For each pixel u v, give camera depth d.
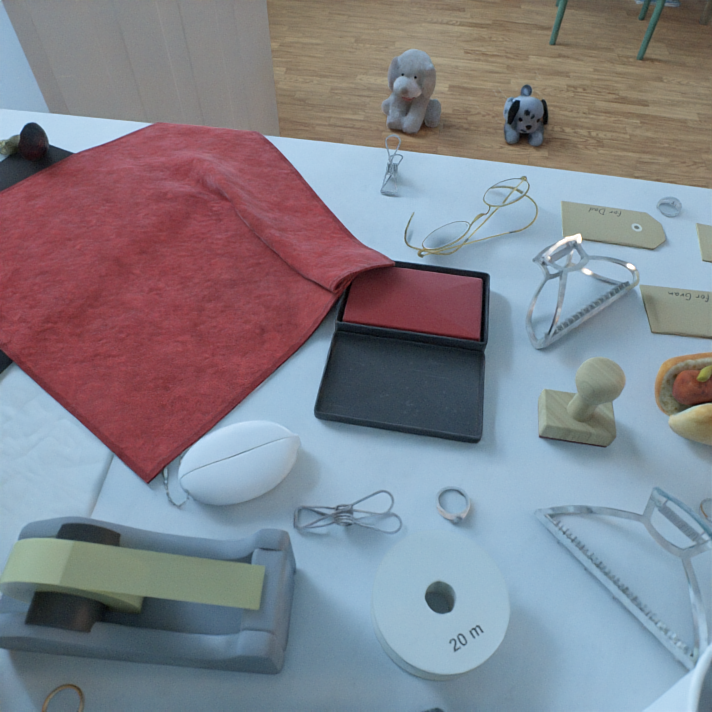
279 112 1.980
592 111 2.030
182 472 0.325
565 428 0.346
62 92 0.997
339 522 0.324
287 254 0.441
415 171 0.533
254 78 1.383
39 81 0.953
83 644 0.244
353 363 0.390
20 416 0.362
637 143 1.908
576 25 2.487
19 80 0.982
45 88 0.968
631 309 0.430
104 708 0.265
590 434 0.345
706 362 0.346
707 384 0.332
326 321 0.417
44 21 0.911
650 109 2.050
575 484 0.341
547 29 2.452
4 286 0.424
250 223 0.462
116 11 1.006
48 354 0.389
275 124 1.535
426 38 2.366
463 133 1.919
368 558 0.312
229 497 0.319
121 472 0.340
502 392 0.381
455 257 0.461
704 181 1.783
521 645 0.286
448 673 0.256
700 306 0.430
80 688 0.270
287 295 0.428
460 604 0.275
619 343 0.409
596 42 2.385
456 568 0.286
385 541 0.318
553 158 1.839
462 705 0.269
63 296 0.418
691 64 2.286
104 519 0.322
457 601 0.276
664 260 0.465
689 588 0.295
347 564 0.310
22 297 0.417
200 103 1.279
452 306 0.409
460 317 0.403
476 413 0.367
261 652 0.233
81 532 0.262
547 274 0.417
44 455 0.346
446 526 0.324
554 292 0.439
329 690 0.272
